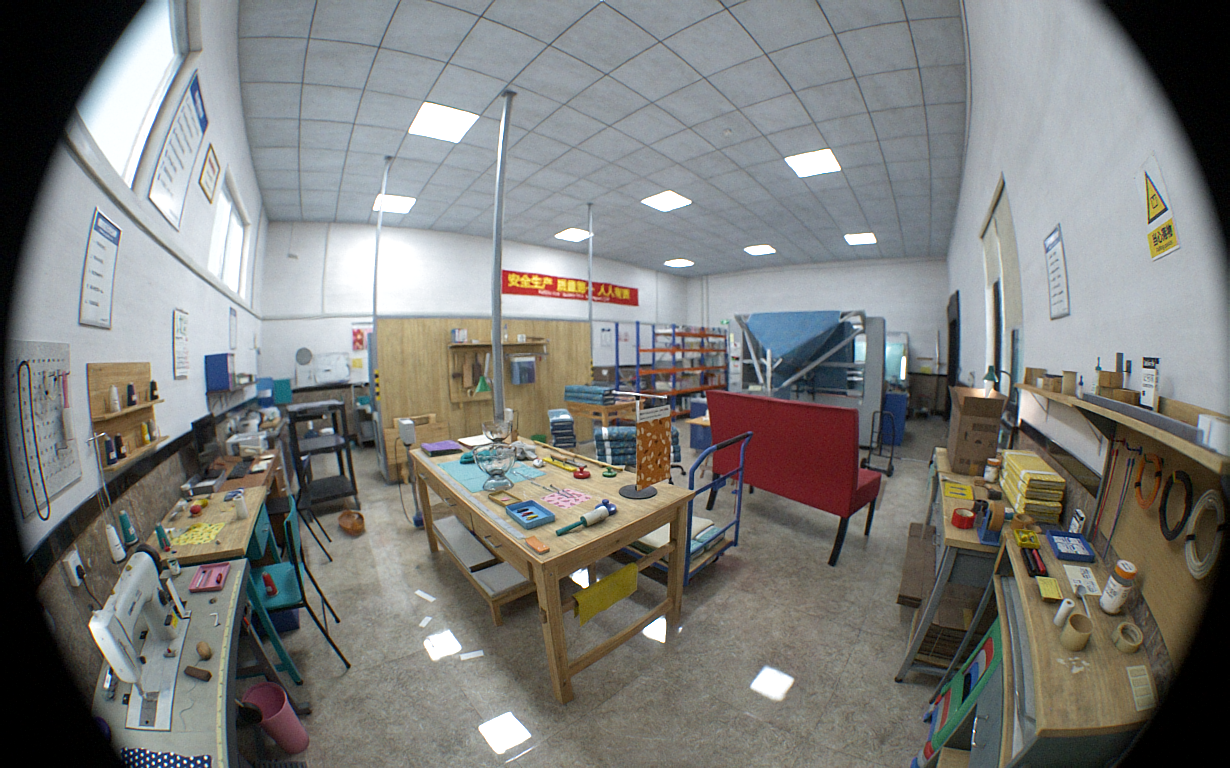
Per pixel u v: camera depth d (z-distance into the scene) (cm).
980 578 87.5
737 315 586.1
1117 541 31.4
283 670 87.6
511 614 179.4
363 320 521.4
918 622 113.8
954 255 473.8
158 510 76.2
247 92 122.5
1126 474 32.1
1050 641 29.1
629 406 483.3
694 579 215.7
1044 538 62.6
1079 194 51.6
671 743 99.4
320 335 469.5
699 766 87.3
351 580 185.0
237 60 83.4
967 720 45.6
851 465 203.9
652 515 143.6
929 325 670.4
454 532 223.4
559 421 368.5
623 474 191.6
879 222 514.0
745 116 289.7
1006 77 71.9
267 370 406.9
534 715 112.3
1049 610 36.8
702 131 326.3
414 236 565.7
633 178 450.5
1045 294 109.9
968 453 146.4
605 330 923.3
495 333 276.4
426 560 225.6
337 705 90.3
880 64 167.9
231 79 90.6
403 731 89.9
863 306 784.6
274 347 412.8
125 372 58.7
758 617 172.7
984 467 139.0
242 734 47.8
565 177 441.1
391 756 75.9
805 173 392.9
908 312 704.2
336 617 142.9
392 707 100.5
